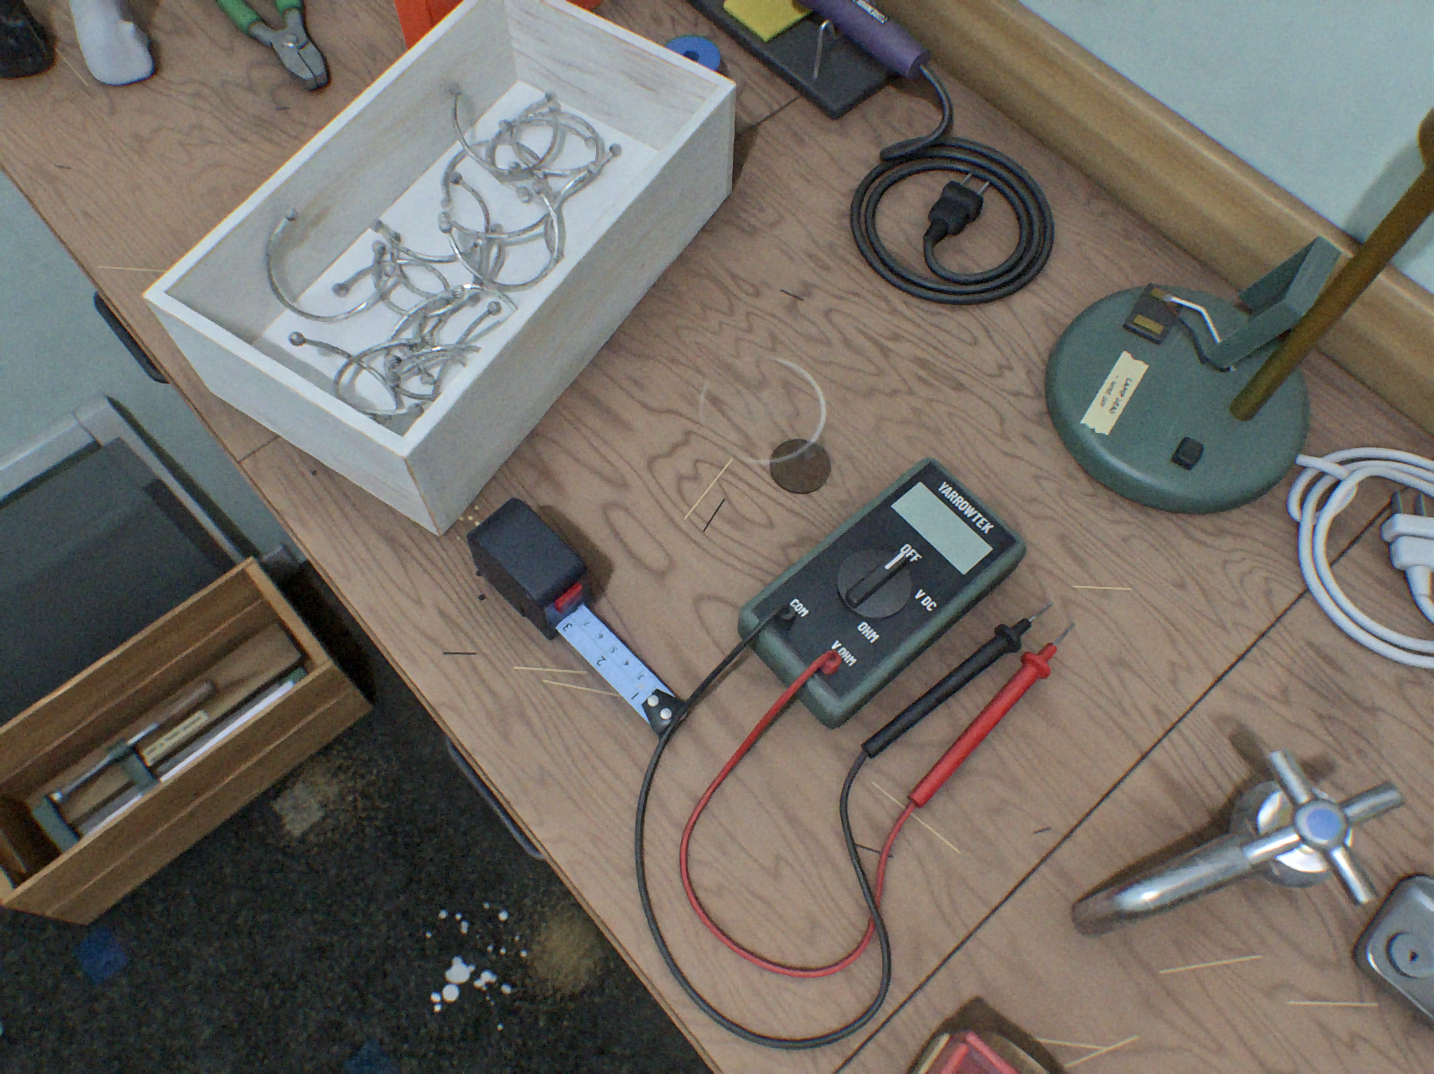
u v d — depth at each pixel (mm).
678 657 581
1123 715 571
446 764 1457
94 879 1292
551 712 567
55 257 975
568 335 615
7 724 1279
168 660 1410
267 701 1421
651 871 533
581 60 689
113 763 1388
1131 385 631
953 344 670
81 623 1345
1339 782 557
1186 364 638
